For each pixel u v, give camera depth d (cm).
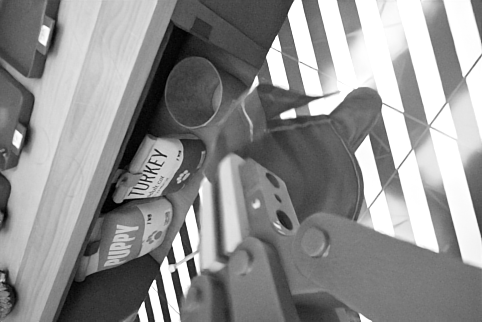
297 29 44.5
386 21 39.0
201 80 119.5
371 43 40.1
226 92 99.8
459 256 37.4
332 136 16.7
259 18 72.7
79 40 53.2
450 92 36.5
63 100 56.7
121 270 140.3
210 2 56.0
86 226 61.6
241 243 6.5
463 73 35.7
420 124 38.2
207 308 6.3
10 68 64.2
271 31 81.2
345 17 41.3
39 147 61.6
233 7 62.3
